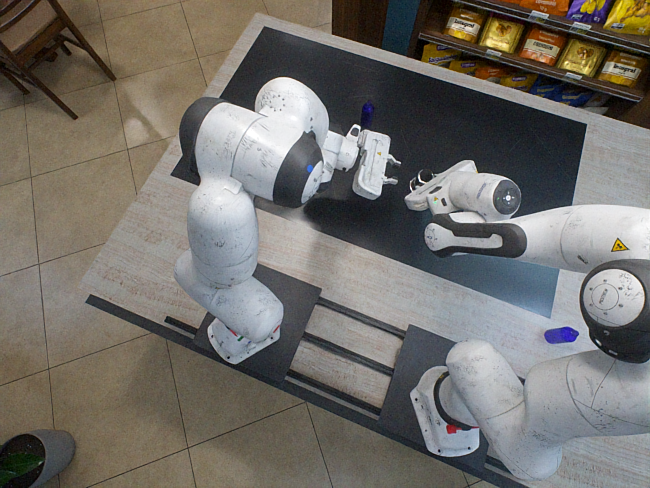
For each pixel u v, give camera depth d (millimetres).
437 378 903
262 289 699
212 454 1673
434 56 1619
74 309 1903
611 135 1288
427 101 1340
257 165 472
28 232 2054
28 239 2039
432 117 1315
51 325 1875
